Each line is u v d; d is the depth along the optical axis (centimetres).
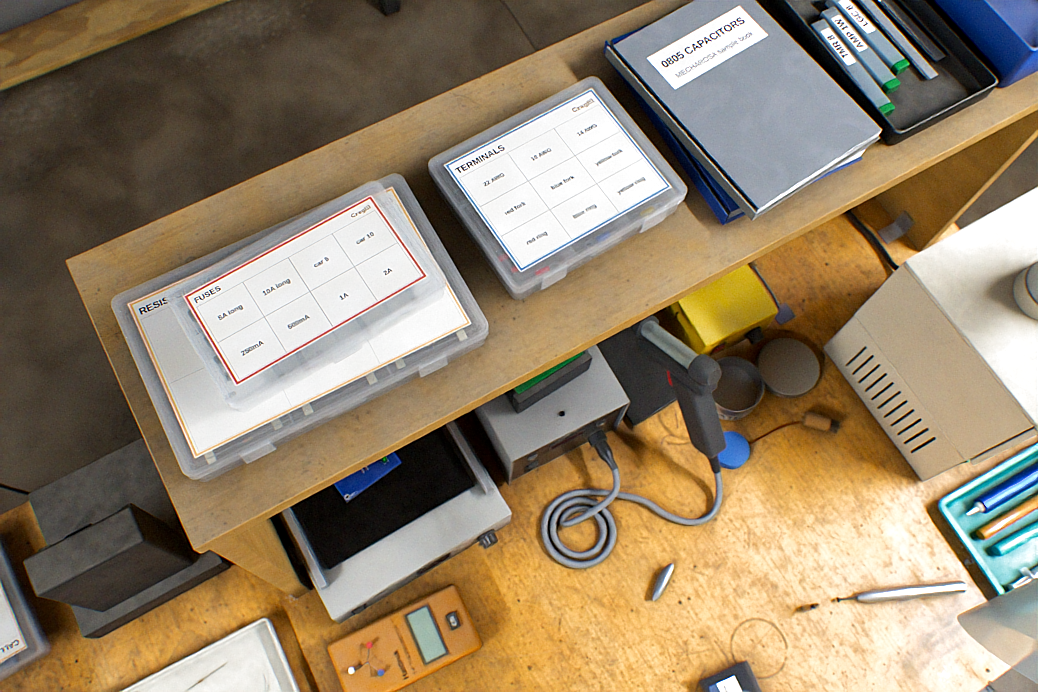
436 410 64.8
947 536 101.1
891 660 95.9
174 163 214.7
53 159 213.9
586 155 69.9
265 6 233.0
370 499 93.9
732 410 102.4
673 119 71.7
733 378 106.9
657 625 96.4
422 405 64.9
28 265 203.5
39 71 202.2
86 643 93.7
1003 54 75.1
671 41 74.5
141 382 64.8
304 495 63.0
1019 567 99.8
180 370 62.2
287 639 94.6
